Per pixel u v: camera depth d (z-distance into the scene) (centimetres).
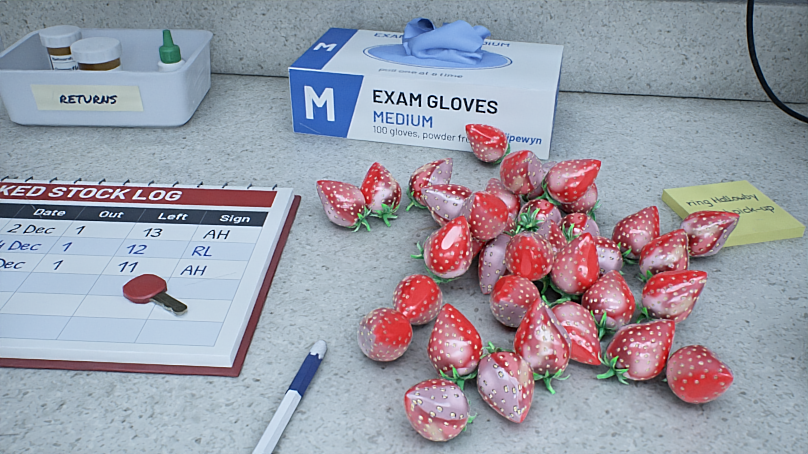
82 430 40.0
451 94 66.2
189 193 59.4
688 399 40.6
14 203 57.9
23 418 40.7
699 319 48.3
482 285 50.0
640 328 42.4
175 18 82.1
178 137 70.9
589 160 53.7
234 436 39.7
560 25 77.4
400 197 57.8
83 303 47.4
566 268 47.0
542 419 40.9
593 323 44.1
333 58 70.5
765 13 74.3
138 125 72.3
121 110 71.0
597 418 41.0
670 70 78.4
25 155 67.5
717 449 39.2
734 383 43.3
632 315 46.0
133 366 43.8
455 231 47.8
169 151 68.4
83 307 47.0
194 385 42.9
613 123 74.2
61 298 47.8
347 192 55.7
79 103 70.7
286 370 44.0
